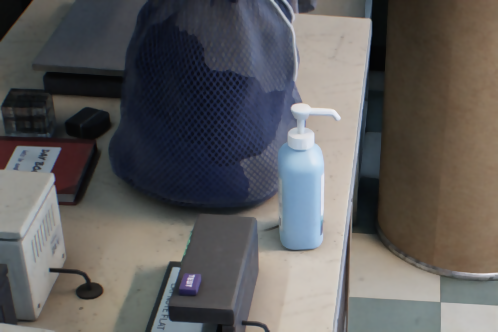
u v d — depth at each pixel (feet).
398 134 9.346
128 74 4.754
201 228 4.296
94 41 5.821
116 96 5.704
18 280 4.067
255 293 4.433
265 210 4.941
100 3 6.236
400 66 9.000
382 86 12.758
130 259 4.562
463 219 9.392
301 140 4.451
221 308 3.899
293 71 4.829
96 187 4.997
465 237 9.495
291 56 4.782
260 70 4.635
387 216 9.952
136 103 4.678
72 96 5.697
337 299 4.460
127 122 4.757
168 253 4.616
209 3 4.603
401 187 9.575
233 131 4.641
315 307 4.386
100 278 4.441
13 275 4.053
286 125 5.024
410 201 9.553
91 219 4.783
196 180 4.679
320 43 6.456
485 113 8.776
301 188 4.512
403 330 9.079
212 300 3.927
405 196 9.575
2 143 5.130
